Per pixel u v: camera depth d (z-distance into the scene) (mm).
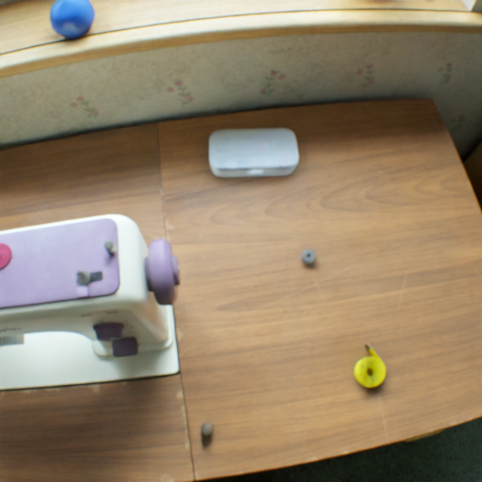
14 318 404
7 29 598
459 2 630
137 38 578
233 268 664
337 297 646
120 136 762
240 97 776
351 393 589
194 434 567
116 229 430
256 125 771
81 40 579
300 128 769
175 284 475
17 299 399
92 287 405
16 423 565
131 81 693
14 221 695
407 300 643
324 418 575
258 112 783
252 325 629
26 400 579
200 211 702
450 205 709
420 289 650
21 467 540
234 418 576
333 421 573
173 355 608
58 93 683
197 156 744
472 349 610
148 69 675
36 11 613
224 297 646
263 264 666
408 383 592
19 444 553
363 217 699
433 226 693
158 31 583
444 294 646
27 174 732
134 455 554
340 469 1189
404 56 719
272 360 609
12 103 679
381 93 813
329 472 1186
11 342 610
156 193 715
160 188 719
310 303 642
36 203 709
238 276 659
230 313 636
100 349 600
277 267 665
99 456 552
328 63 720
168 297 458
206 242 681
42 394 584
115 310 419
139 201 709
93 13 568
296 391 591
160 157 744
